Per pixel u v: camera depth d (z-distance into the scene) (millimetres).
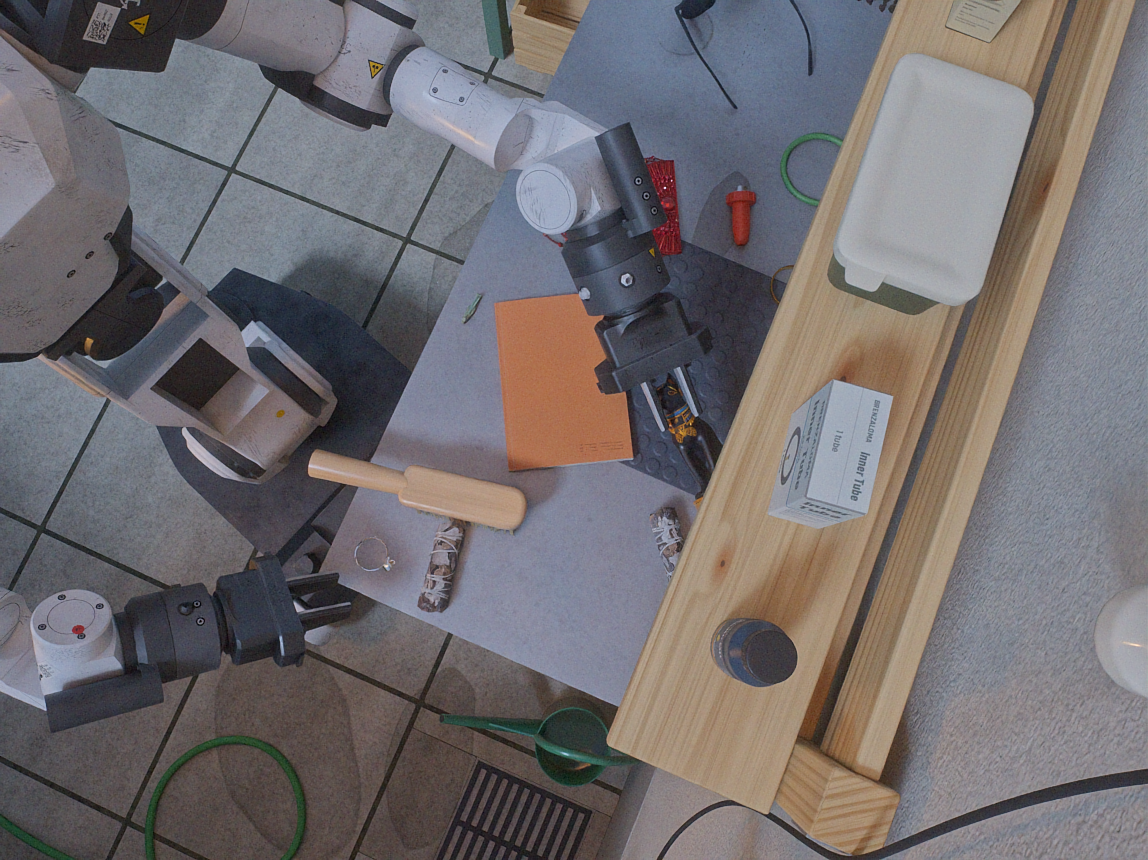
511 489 980
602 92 1149
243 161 2024
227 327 1051
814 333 680
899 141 626
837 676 770
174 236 1989
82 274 739
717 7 1173
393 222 1992
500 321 1078
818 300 685
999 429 640
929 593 563
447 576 1005
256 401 1171
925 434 805
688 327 855
